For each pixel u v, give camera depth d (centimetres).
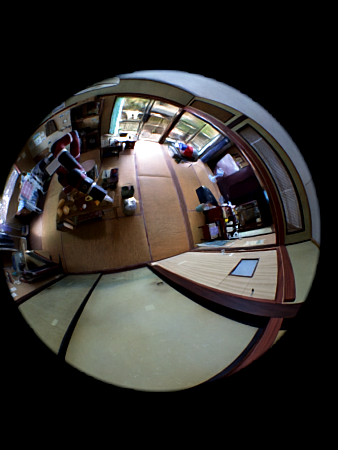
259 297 14.6
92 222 135.3
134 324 29.9
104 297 58.1
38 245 62.3
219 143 172.8
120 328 24.8
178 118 103.2
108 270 135.0
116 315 36.3
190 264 111.9
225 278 51.6
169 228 187.0
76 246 117.0
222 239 185.2
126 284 90.1
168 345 14.3
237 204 235.1
